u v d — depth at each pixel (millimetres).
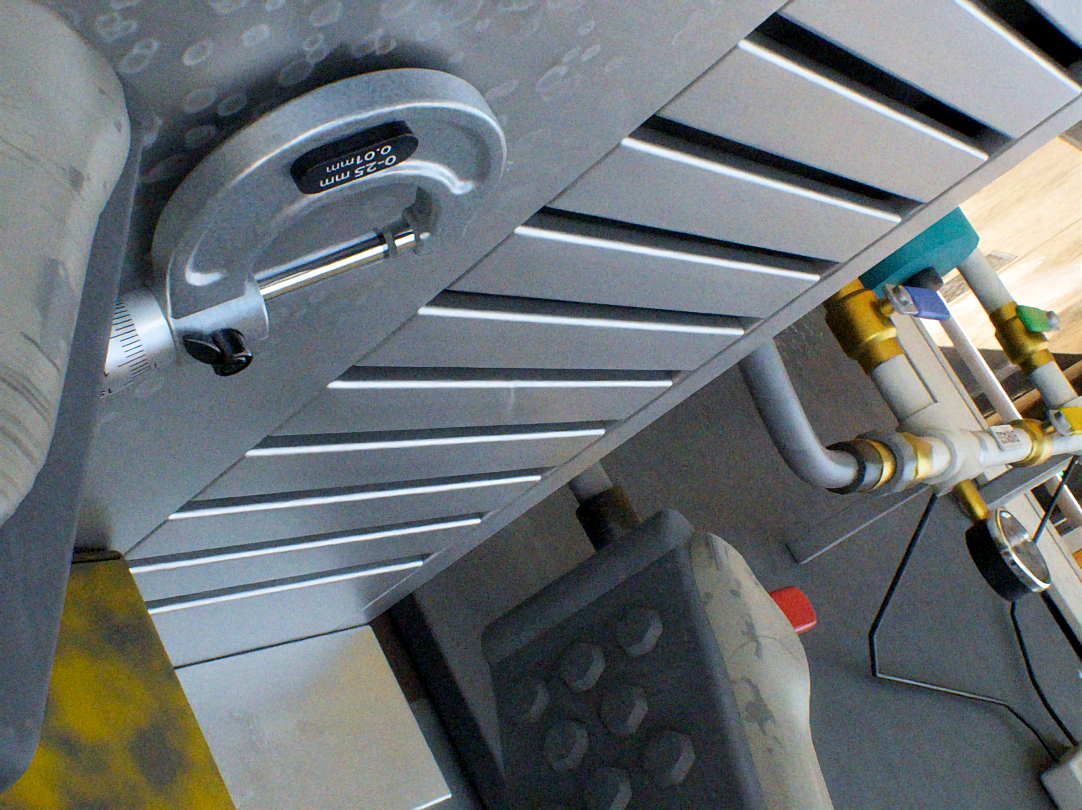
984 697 1079
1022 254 4803
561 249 354
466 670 648
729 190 374
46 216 53
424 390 397
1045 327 1208
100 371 52
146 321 257
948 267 1130
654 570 86
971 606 1200
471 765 638
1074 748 1149
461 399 419
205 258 248
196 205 234
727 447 1006
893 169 424
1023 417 8613
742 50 305
